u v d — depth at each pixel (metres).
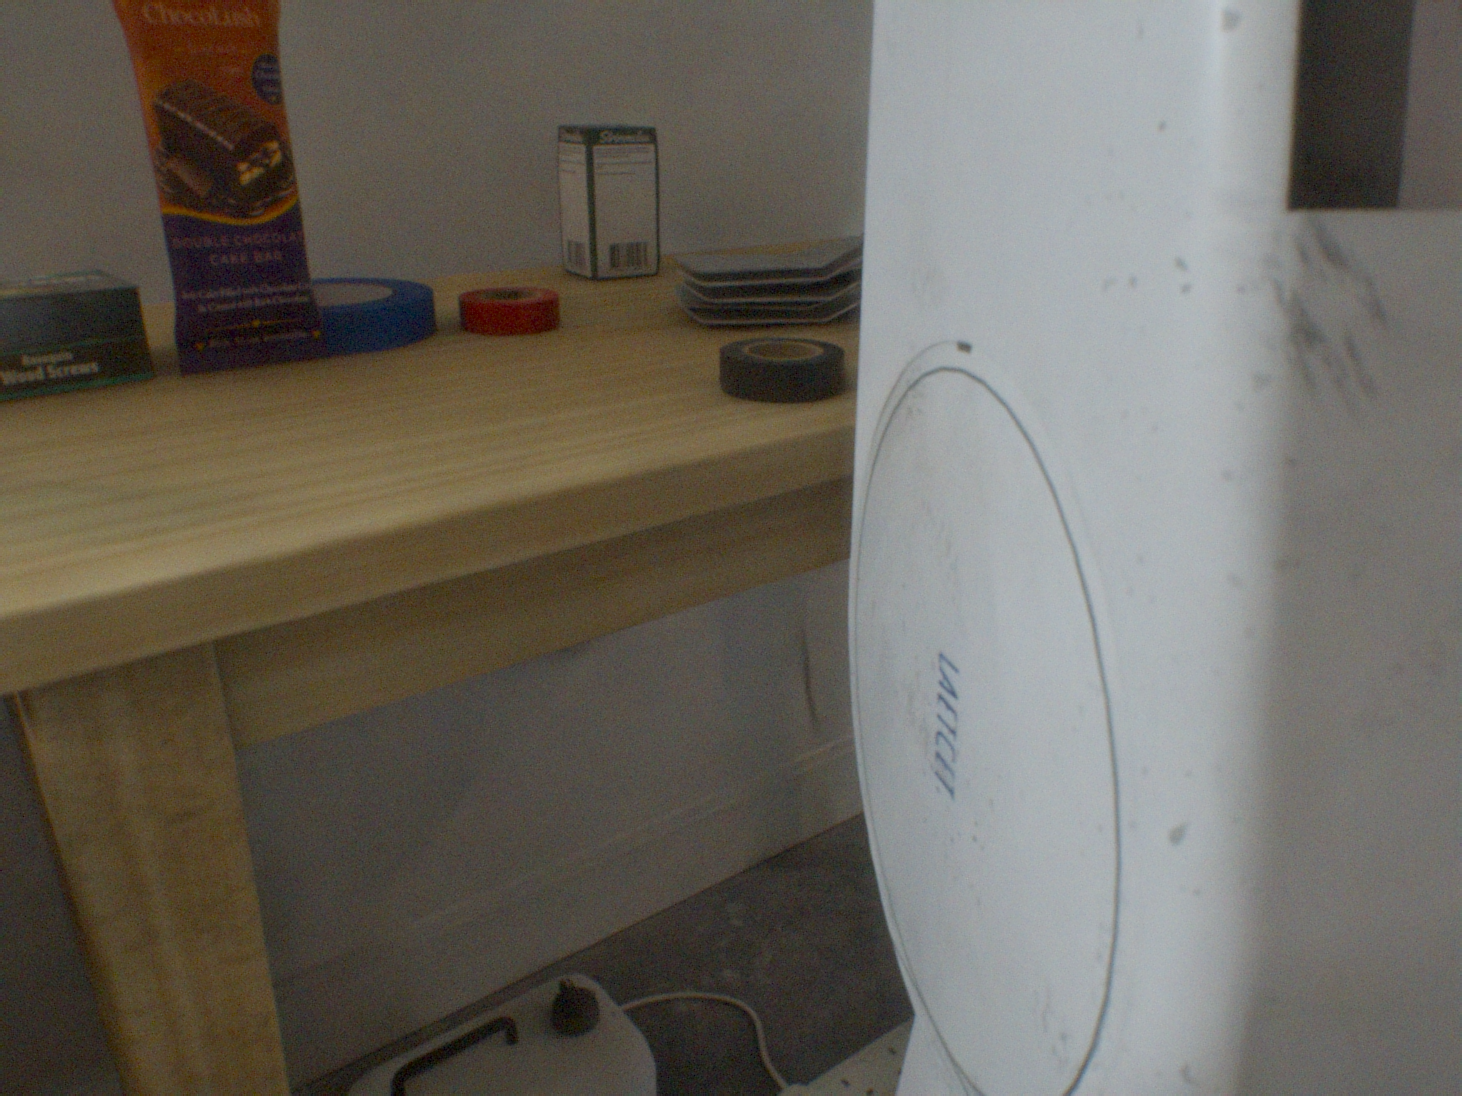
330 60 0.843
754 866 1.408
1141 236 0.126
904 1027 1.132
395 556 0.397
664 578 0.540
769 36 1.068
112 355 0.565
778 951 1.271
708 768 1.328
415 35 0.874
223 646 0.420
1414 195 0.135
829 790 1.457
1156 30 0.121
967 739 0.191
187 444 0.480
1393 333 0.115
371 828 1.072
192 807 0.412
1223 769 0.123
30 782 0.745
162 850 0.410
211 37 0.545
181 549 0.373
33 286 0.559
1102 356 0.136
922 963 0.223
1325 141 0.150
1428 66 0.132
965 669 0.190
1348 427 0.116
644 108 1.012
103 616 0.344
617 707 1.213
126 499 0.417
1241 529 0.118
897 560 0.225
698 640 1.255
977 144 0.172
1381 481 0.118
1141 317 0.127
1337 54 0.147
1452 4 0.128
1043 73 0.148
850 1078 1.072
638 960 1.257
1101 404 0.137
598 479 0.442
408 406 0.538
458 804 1.125
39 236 0.766
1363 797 0.125
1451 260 0.115
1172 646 0.125
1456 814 0.127
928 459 0.203
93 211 0.781
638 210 0.868
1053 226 0.148
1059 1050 0.160
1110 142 0.132
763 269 0.709
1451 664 0.123
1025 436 0.160
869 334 0.237
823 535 0.598
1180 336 0.120
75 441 0.483
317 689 0.448
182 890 0.420
